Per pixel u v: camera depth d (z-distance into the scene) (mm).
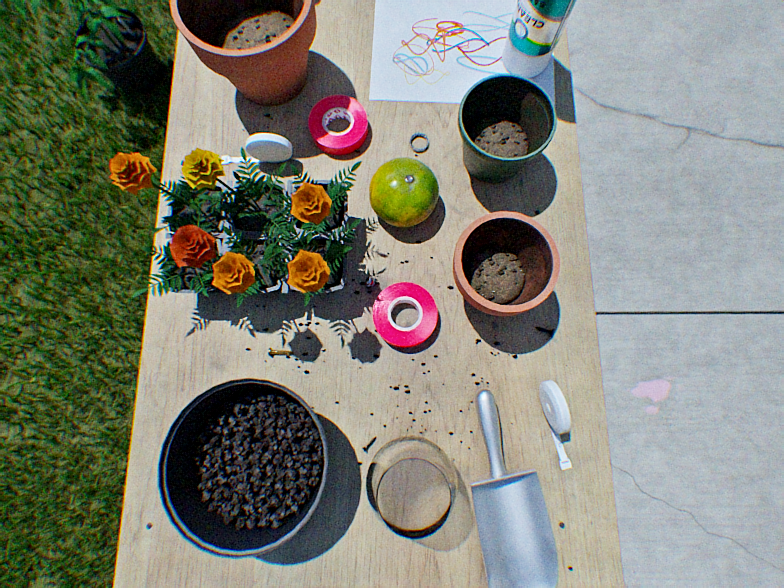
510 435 529
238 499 478
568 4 519
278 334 557
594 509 511
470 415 534
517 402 537
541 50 580
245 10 592
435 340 554
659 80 1573
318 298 566
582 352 549
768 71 1576
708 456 1305
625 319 1393
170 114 624
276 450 506
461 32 648
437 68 636
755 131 1527
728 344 1374
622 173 1498
